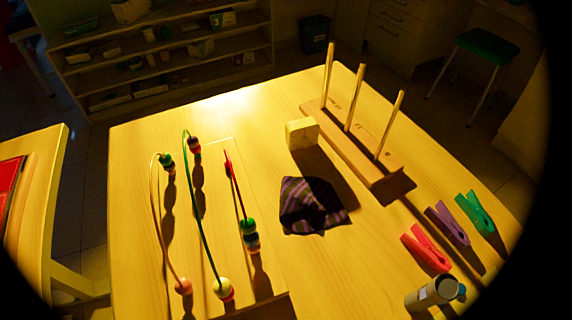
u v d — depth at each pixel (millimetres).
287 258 391
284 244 408
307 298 345
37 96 2050
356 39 2202
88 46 1549
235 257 377
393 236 402
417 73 1962
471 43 1333
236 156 523
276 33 2257
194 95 1914
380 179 467
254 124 620
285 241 411
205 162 516
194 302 331
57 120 1791
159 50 1779
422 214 424
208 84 1931
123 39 1731
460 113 1601
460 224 401
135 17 1497
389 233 406
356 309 328
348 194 468
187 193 465
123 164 549
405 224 415
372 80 1925
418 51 1699
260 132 599
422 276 349
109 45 1585
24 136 547
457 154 1360
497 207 412
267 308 338
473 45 1322
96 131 1680
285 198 455
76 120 1778
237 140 584
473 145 1395
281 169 519
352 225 423
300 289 355
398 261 371
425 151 526
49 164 481
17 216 376
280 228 429
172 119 651
